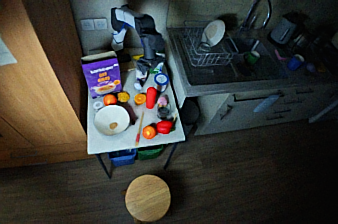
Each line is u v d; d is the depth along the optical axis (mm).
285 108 1664
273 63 1340
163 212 1157
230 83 1163
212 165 1817
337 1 1384
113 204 1539
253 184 1762
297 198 1727
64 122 1072
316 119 2097
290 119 1965
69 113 1006
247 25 1499
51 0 743
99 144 1039
